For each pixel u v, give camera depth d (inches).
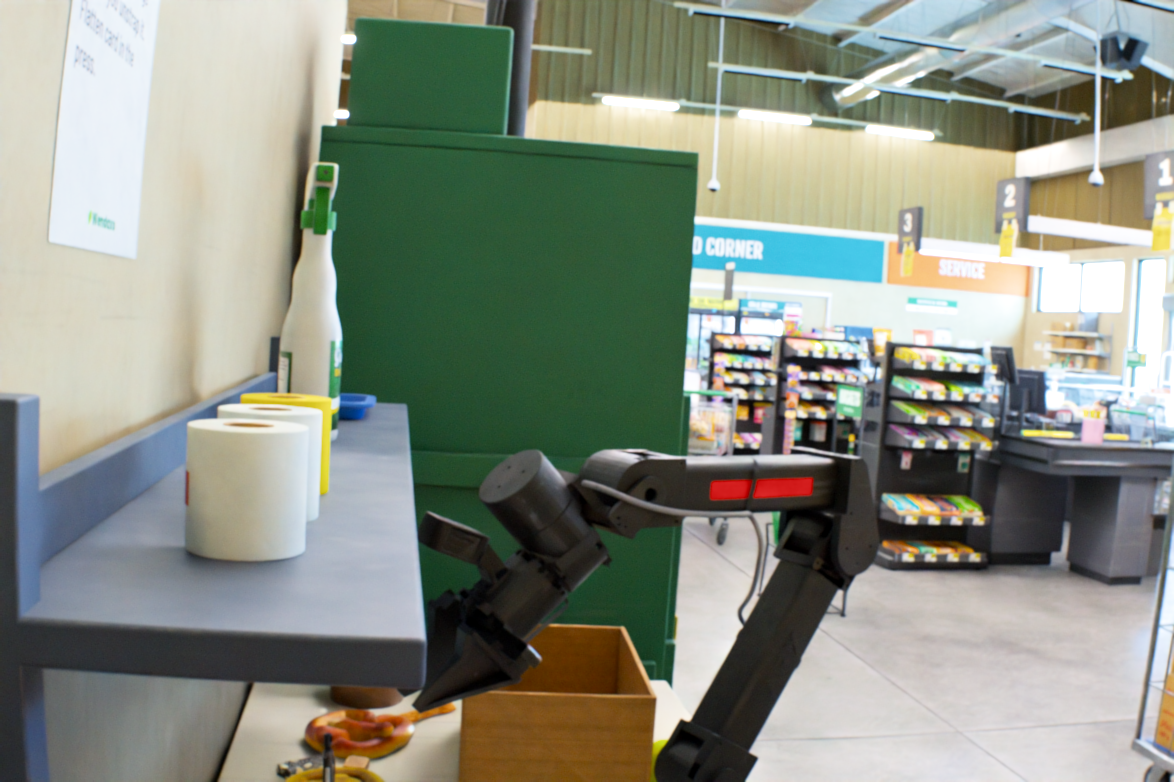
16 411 15.93
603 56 694.12
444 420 77.63
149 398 33.72
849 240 724.14
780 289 718.58
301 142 76.30
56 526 20.38
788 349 348.30
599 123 697.11
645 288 79.05
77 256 24.79
